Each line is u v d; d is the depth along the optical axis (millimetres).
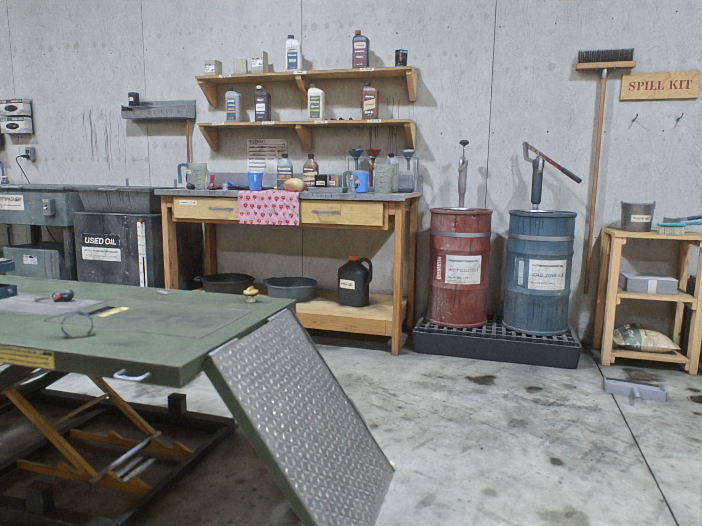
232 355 1352
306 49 3349
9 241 4256
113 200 3281
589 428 2064
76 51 3838
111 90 3804
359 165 3364
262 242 3642
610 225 2999
